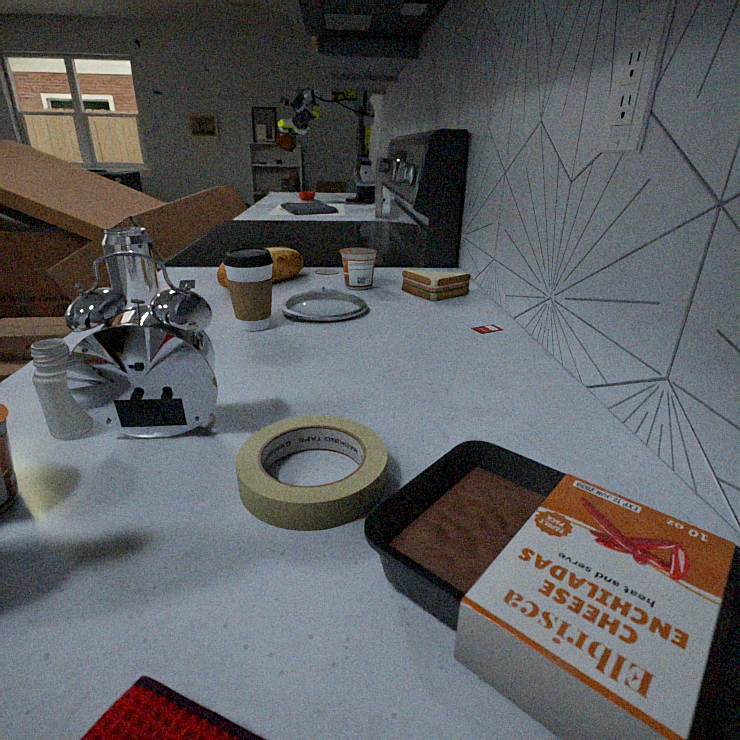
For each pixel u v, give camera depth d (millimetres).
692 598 232
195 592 281
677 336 388
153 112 5847
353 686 233
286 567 299
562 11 574
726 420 341
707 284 356
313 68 5776
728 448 339
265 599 277
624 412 462
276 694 229
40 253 1989
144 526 329
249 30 5571
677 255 387
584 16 524
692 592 236
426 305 807
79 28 5448
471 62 956
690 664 202
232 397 500
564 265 579
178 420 419
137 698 211
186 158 6085
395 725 218
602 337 498
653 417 420
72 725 216
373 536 267
